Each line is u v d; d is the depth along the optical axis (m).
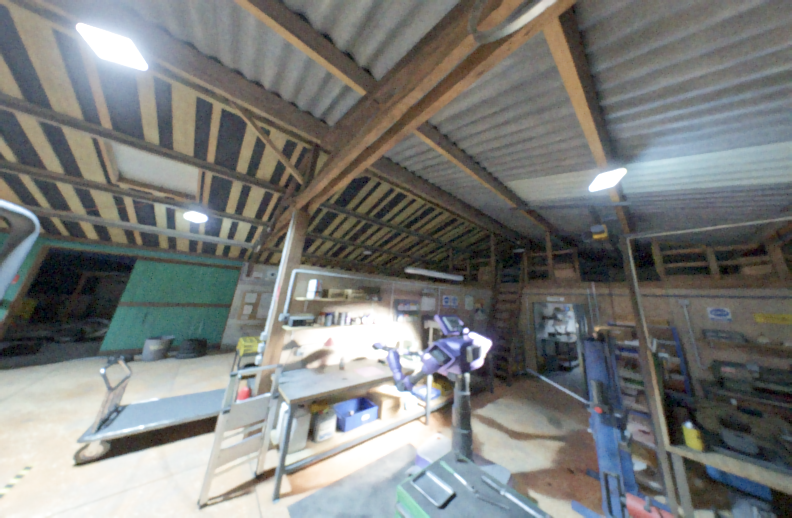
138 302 4.692
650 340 1.955
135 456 1.871
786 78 1.221
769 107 1.415
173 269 5.122
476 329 4.678
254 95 2.263
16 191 3.161
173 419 2.060
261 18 1.386
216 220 4.346
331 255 6.469
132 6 1.693
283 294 2.330
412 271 2.755
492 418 2.798
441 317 2.051
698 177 2.240
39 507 1.410
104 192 3.249
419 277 7.948
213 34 1.789
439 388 3.077
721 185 2.248
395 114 1.212
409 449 2.133
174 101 2.451
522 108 1.844
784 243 2.457
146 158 3.132
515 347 4.326
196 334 5.219
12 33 1.864
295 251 2.473
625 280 7.286
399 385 1.787
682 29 1.100
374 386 2.884
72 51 2.010
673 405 1.881
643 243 4.827
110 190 3.264
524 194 3.596
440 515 0.839
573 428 2.664
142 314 4.716
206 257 5.335
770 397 2.405
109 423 1.951
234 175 3.369
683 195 2.629
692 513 1.212
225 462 1.609
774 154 1.756
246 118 2.411
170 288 5.046
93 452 1.792
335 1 1.324
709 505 1.514
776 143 1.660
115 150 2.969
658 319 3.218
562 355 5.794
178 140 2.836
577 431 2.604
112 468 1.738
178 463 1.821
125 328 4.539
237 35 1.748
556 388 3.947
